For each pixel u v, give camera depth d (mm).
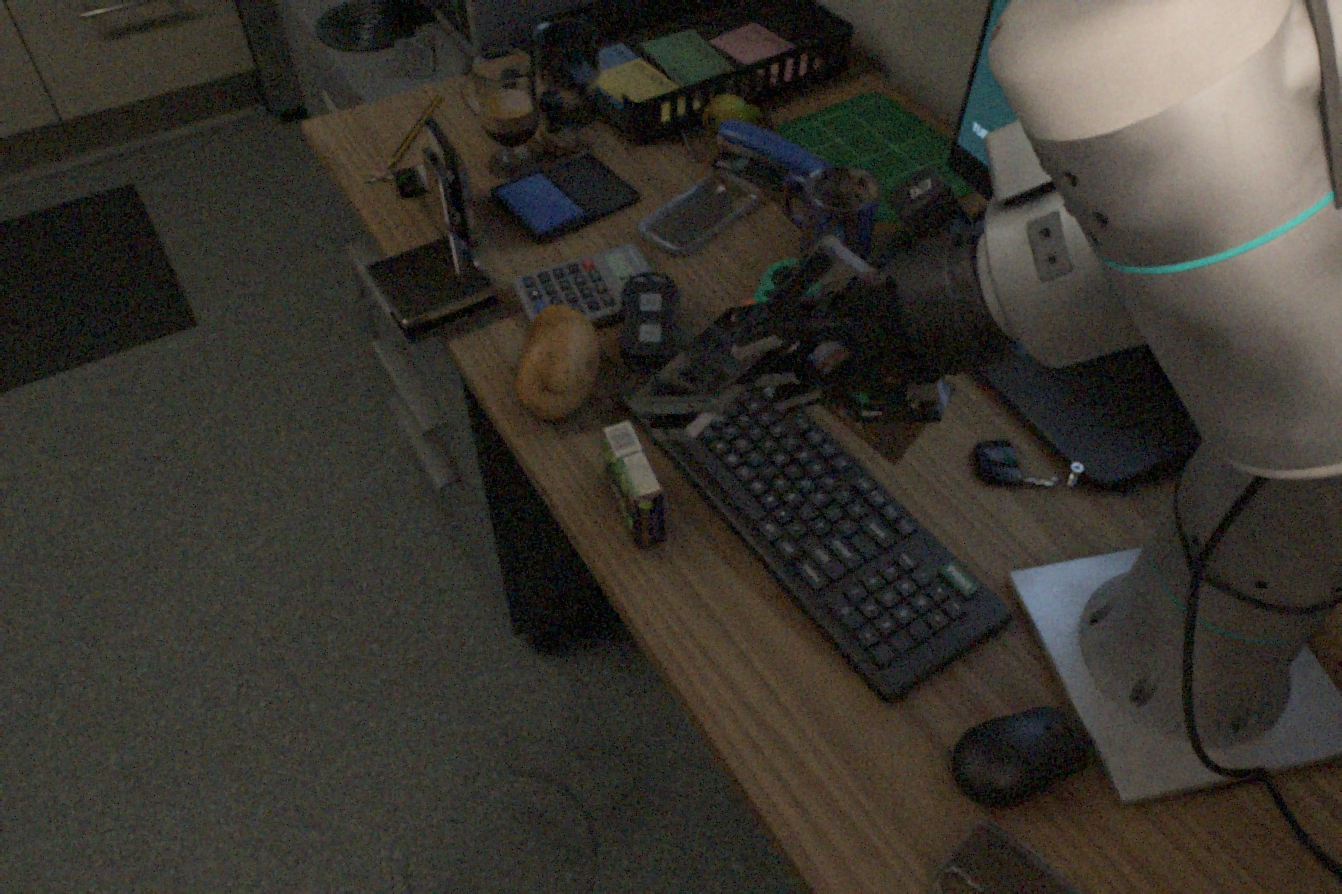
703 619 911
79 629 1771
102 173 2618
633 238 1250
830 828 792
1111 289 501
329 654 1737
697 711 855
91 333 2234
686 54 1512
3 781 1599
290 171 2618
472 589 1817
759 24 1570
